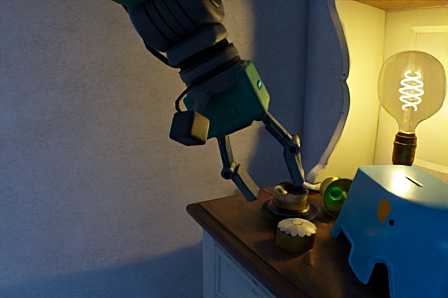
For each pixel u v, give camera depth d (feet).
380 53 1.919
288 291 0.971
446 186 0.961
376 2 1.661
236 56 0.976
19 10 1.584
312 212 1.429
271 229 1.366
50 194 1.903
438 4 1.493
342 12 1.671
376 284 0.958
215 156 2.481
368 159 2.072
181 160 2.340
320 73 2.630
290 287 0.986
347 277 1.009
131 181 2.175
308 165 2.880
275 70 2.600
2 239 1.780
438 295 0.759
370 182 1.060
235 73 0.932
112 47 1.920
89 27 1.819
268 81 2.588
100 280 2.196
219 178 2.544
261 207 1.483
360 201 1.109
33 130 1.776
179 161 2.333
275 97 2.659
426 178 1.043
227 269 1.443
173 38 0.929
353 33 1.749
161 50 0.973
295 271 1.057
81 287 2.127
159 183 2.288
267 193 1.787
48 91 1.778
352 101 1.858
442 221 0.774
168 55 0.957
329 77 2.546
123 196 2.167
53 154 1.868
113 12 1.871
